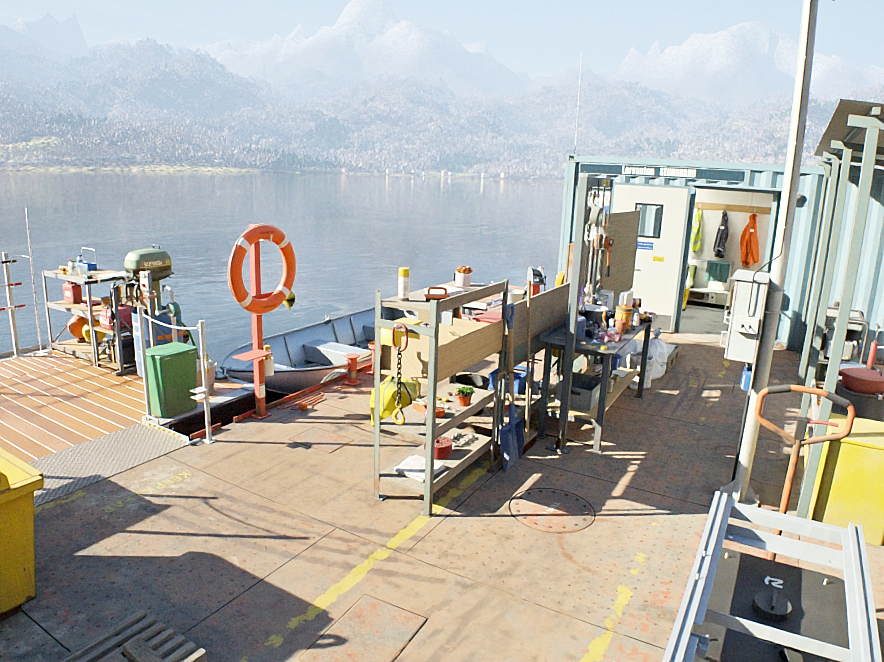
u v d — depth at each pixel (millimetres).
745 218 10046
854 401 3999
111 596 2848
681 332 8693
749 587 2324
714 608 2203
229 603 2879
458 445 4374
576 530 3654
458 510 3843
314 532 3528
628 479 4319
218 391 5708
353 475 4237
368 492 4017
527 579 3181
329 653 2598
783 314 7968
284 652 2591
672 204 8227
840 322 3328
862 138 4578
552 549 3460
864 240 7313
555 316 5236
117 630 2446
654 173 8429
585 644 2715
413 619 2843
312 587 3042
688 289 10212
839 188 4645
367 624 2794
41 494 3698
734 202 10085
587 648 2689
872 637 1718
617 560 3363
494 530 3633
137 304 5700
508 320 4233
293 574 3135
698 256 10550
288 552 3322
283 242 4915
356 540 3473
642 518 3806
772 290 3653
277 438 4765
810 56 3318
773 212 7753
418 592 3047
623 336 5013
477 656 2628
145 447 4460
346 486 4081
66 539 3269
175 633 2647
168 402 5001
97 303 6593
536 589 3101
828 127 4264
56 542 3232
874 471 3426
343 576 3144
